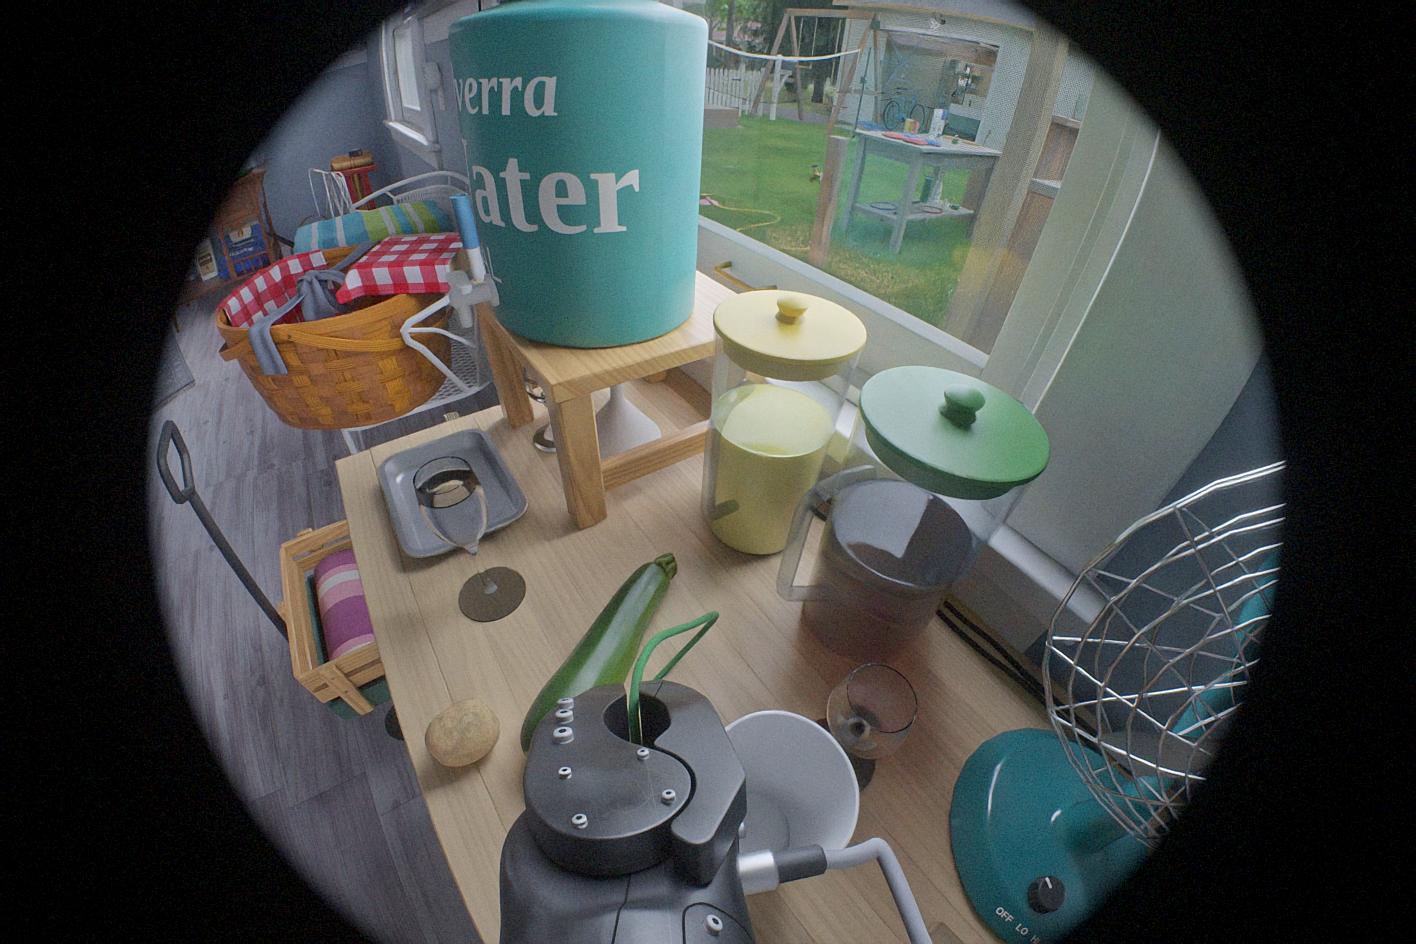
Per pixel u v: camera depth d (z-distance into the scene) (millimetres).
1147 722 361
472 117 311
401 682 372
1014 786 319
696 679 396
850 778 242
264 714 995
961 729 376
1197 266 228
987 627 448
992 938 268
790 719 264
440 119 1437
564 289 378
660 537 501
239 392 1891
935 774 350
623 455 495
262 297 1077
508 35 263
